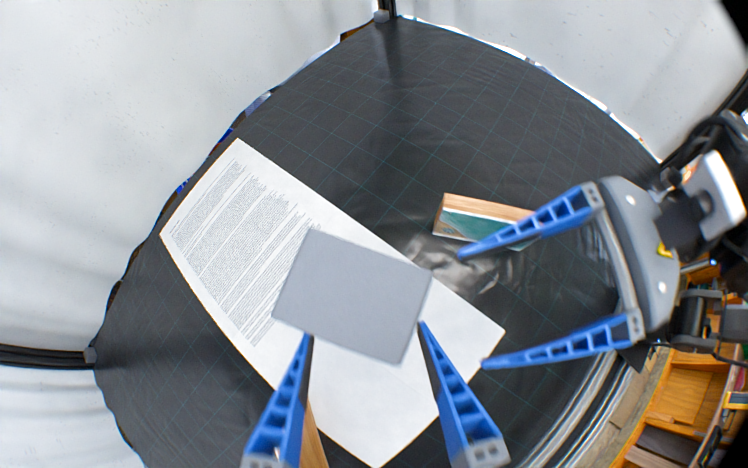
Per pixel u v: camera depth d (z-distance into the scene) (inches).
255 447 3.10
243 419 13.01
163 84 13.40
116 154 13.43
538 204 14.19
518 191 14.75
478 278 13.63
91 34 6.05
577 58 13.65
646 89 9.19
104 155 12.53
